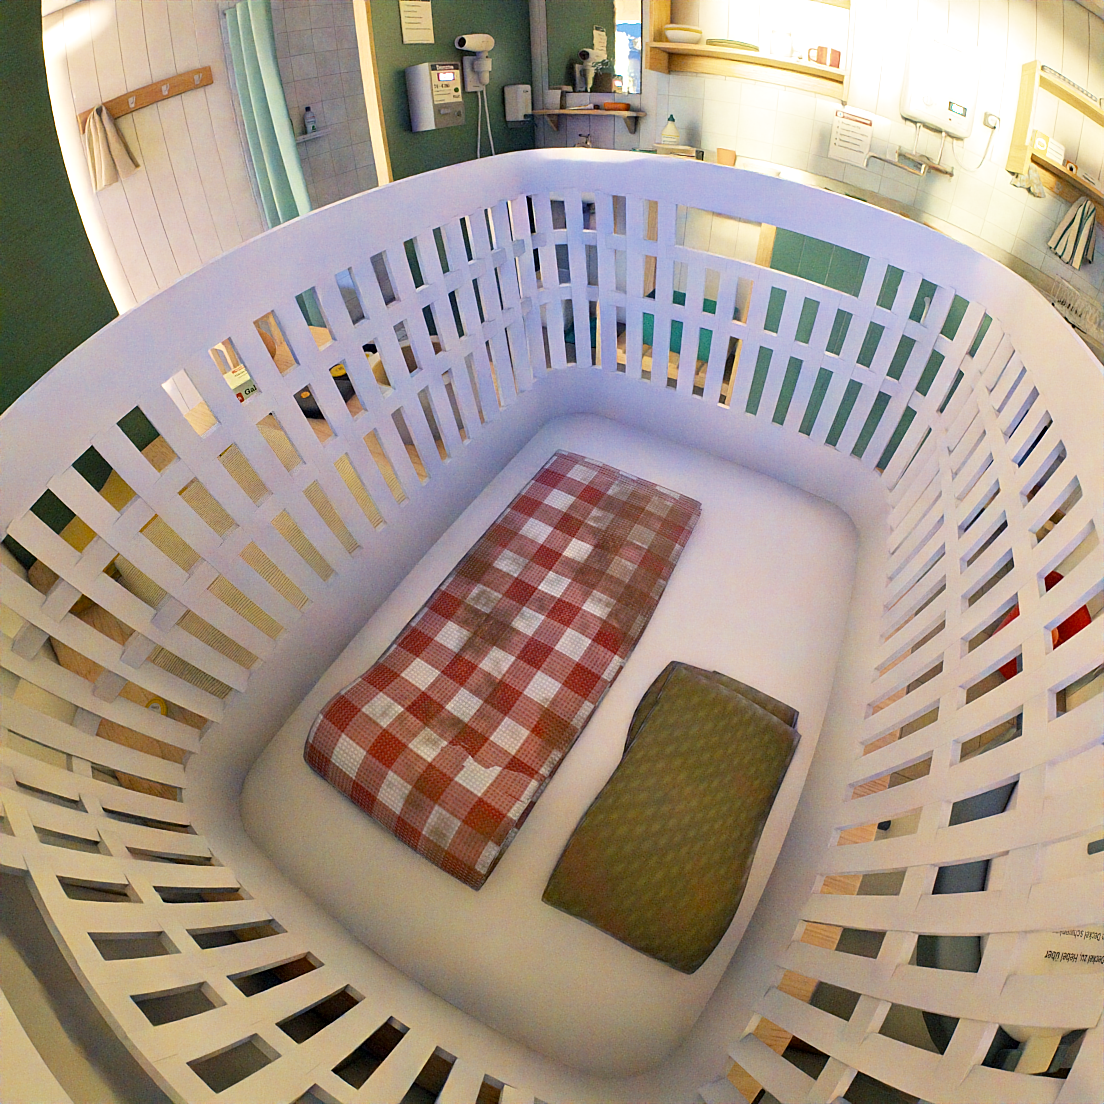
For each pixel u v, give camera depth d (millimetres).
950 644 151
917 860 105
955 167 972
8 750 87
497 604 281
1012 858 68
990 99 664
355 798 206
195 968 83
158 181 1160
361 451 243
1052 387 121
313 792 219
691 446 375
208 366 155
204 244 1531
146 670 162
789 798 211
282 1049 73
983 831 85
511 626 272
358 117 1779
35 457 101
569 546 305
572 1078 125
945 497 201
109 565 306
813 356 280
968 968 164
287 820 208
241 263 149
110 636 284
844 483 321
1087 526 90
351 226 185
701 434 364
